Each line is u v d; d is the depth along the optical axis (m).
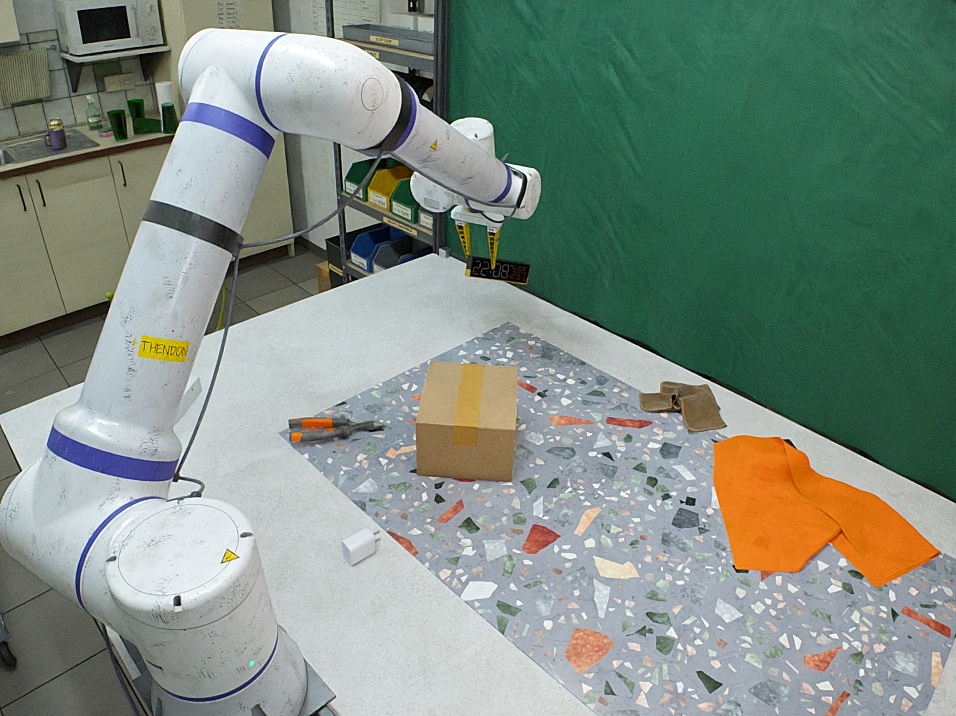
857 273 1.239
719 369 1.562
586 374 1.564
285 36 0.753
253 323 1.694
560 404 1.461
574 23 1.475
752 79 1.245
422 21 2.480
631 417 1.433
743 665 0.938
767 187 1.313
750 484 1.254
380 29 2.548
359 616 0.987
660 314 1.623
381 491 1.211
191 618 0.624
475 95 1.774
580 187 1.642
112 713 1.678
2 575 2.019
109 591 0.661
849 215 1.209
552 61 1.563
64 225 3.064
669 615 1.010
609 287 1.698
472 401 1.239
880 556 1.117
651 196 1.519
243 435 1.324
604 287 1.715
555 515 1.182
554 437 1.365
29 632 1.857
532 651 0.950
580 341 1.692
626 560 1.101
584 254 1.722
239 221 0.807
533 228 1.821
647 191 1.518
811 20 1.128
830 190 1.218
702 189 1.408
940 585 1.065
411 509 1.177
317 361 1.561
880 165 1.136
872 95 1.101
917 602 1.035
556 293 1.834
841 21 1.092
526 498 1.214
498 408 1.225
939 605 1.029
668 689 0.904
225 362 1.539
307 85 0.722
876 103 1.101
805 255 1.302
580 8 1.448
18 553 0.727
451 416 1.198
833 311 1.299
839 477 1.297
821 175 1.221
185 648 0.644
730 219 1.393
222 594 0.636
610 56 1.453
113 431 0.728
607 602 1.028
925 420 1.235
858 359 1.304
